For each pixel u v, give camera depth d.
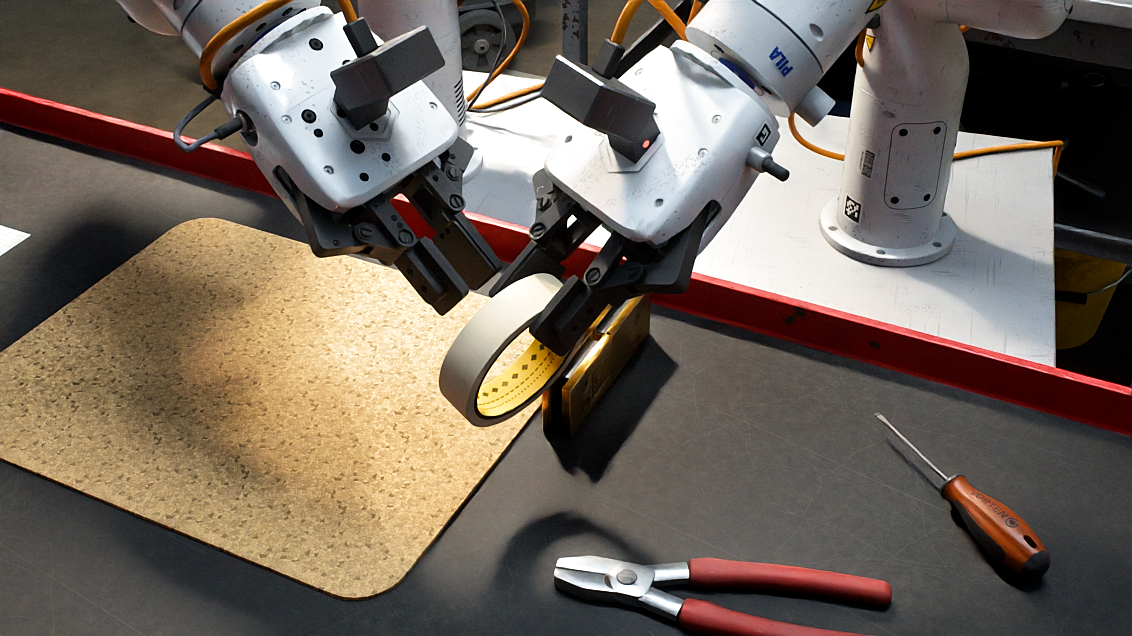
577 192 0.702
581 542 0.745
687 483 0.783
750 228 1.227
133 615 0.705
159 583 0.723
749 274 1.166
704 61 0.682
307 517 0.760
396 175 0.703
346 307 0.929
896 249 1.178
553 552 0.739
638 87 0.712
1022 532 0.713
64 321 0.919
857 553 0.736
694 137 0.676
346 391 0.853
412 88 0.730
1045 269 1.167
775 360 0.878
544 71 3.241
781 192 1.280
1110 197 1.693
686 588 0.716
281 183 0.720
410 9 1.183
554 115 1.416
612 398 0.848
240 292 0.945
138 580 0.725
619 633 0.691
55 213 1.042
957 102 1.106
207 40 0.699
